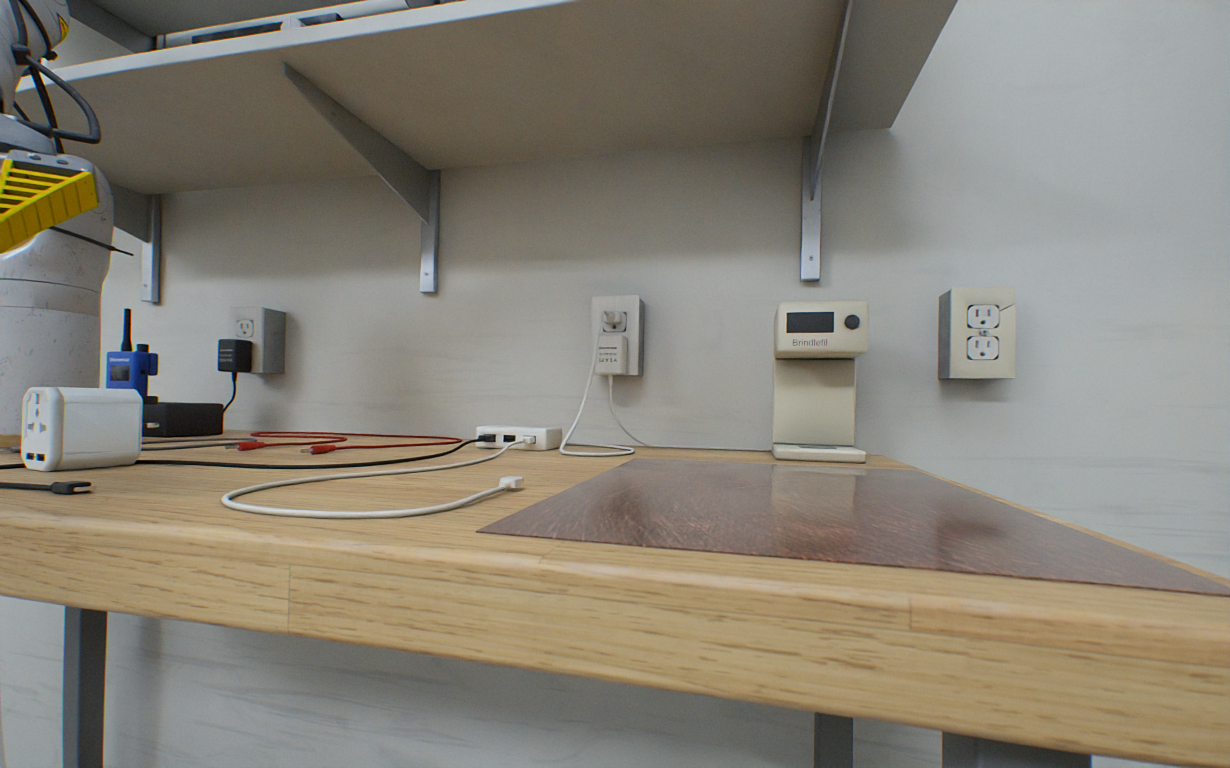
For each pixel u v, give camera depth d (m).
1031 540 0.246
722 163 0.765
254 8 0.908
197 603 0.238
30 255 0.579
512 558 0.206
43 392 0.402
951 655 0.169
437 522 0.260
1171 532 0.639
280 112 0.689
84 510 0.273
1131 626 0.159
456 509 0.293
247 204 0.957
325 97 0.641
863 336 0.584
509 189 0.840
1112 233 0.656
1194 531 0.634
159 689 0.987
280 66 0.594
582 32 0.528
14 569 0.264
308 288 0.925
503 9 0.503
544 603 0.200
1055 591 0.179
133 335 1.014
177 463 0.458
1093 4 0.665
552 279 0.822
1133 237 0.652
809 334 0.597
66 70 0.632
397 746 0.873
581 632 0.197
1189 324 0.638
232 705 0.949
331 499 0.313
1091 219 0.662
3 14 0.340
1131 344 0.651
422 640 0.212
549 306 0.822
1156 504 0.643
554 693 0.812
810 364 0.662
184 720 0.973
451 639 0.209
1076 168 0.666
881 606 0.174
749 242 0.755
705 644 0.186
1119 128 0.657
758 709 0.744
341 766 0.896
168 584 0.241
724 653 0.185
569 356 0.814
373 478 0.400
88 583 0.252
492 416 0.841
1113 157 0.657
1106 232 0.658
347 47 0.559
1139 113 0.652
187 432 0.771
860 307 0.585
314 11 0.929
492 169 0.847
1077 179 0.666
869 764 0.711
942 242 0.699
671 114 0.675
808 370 0.662
